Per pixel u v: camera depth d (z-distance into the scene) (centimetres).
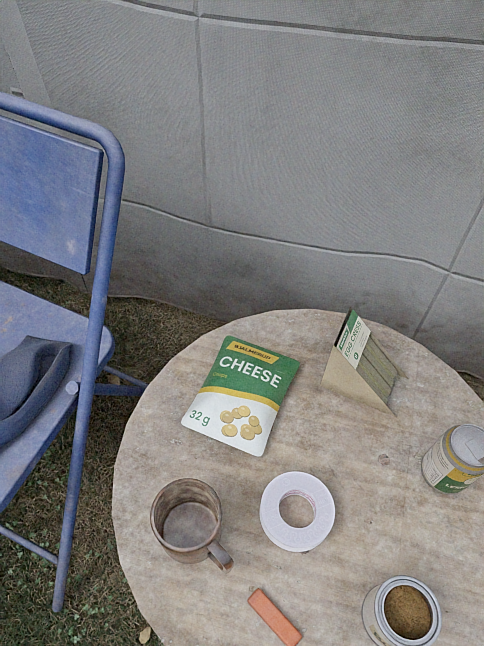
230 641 63.3
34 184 69.5
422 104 79.0
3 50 89.3
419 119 81.1
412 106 79.4
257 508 71.9
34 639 104.5
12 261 143.1
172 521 70.1
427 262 104.1
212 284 126.5
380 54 73.5
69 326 92.5
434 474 70.2
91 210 67.8
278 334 87.5
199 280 127.1
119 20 78.9
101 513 117.4
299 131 85.9
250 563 68.1
